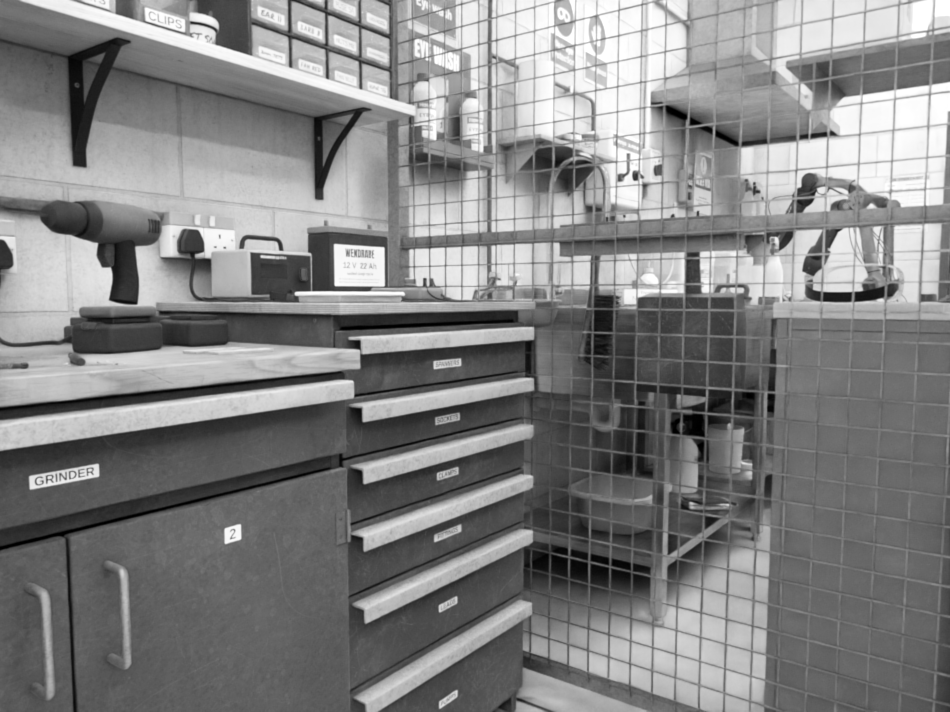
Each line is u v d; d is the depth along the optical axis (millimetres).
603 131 2751
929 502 1288
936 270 3941
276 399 1003
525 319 1911
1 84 1235
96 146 1364
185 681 950
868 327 1324
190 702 958
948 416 1226
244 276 1433
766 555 2721
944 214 1215
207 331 1221
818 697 1418
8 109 1245
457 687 1486
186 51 1289
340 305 1164
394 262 1920
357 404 1210
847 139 4149
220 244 1533
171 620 930
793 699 1446
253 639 1032
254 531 1024
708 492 2824
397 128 1884
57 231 994
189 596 949
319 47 1557
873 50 1288
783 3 4297
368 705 1235
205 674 974
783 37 4309
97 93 1295
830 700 1362
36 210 1288
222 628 991
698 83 3122
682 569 2581
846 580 1375
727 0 3415
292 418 1067
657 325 1589
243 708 1024
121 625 841
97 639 857
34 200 1267
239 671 1016
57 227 987
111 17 1173
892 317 1301
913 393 1292
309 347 1197
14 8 1097
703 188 3804
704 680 1835
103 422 817
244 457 1005
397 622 1332
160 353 1069
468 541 1491
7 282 1257
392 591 1289
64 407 814
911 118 3962
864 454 1343
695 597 2341
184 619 945
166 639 926
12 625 783
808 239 4302
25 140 1269
